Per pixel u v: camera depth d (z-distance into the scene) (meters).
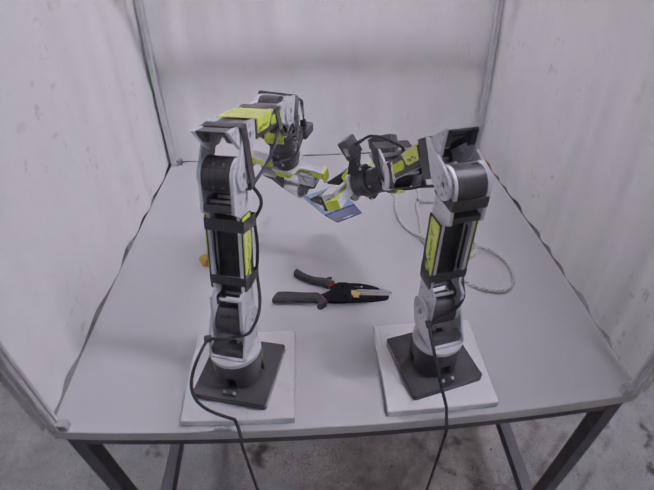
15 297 0.700
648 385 0.775
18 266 0.709
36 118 0.768
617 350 0.863
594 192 0.934
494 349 0.890
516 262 1.109
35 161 0.772
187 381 0.838
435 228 0.656
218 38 1.331
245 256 0.698
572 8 0.945
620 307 0.860
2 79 0.668
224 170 0.628
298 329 0.944
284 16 1.306
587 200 0.967
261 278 1.076
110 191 1.095
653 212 0.744
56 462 1.487
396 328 0.920
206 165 0.634
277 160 0.932
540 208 1.193
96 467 0.851
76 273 0.912
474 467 1.485
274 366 0.829
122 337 0.926
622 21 0.781
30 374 0.715
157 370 0.858
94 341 0.916
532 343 0.899
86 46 0.949
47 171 0.810
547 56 1.080
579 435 0.923
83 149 0.947
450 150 0.684
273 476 1.477
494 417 0.783
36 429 1.590
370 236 1.206
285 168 0.947
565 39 0.992
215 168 0.631
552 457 1.495
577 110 0.978
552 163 1.111
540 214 1.197
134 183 1.242
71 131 0.887
